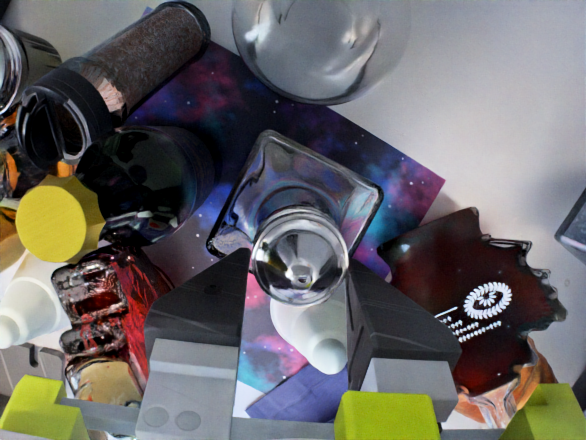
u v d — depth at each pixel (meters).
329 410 0.363
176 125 0.321
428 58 0.322
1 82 0.238
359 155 0.330
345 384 0.357
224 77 0.317
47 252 0.131
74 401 0.126
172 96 0.318
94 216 0.135
